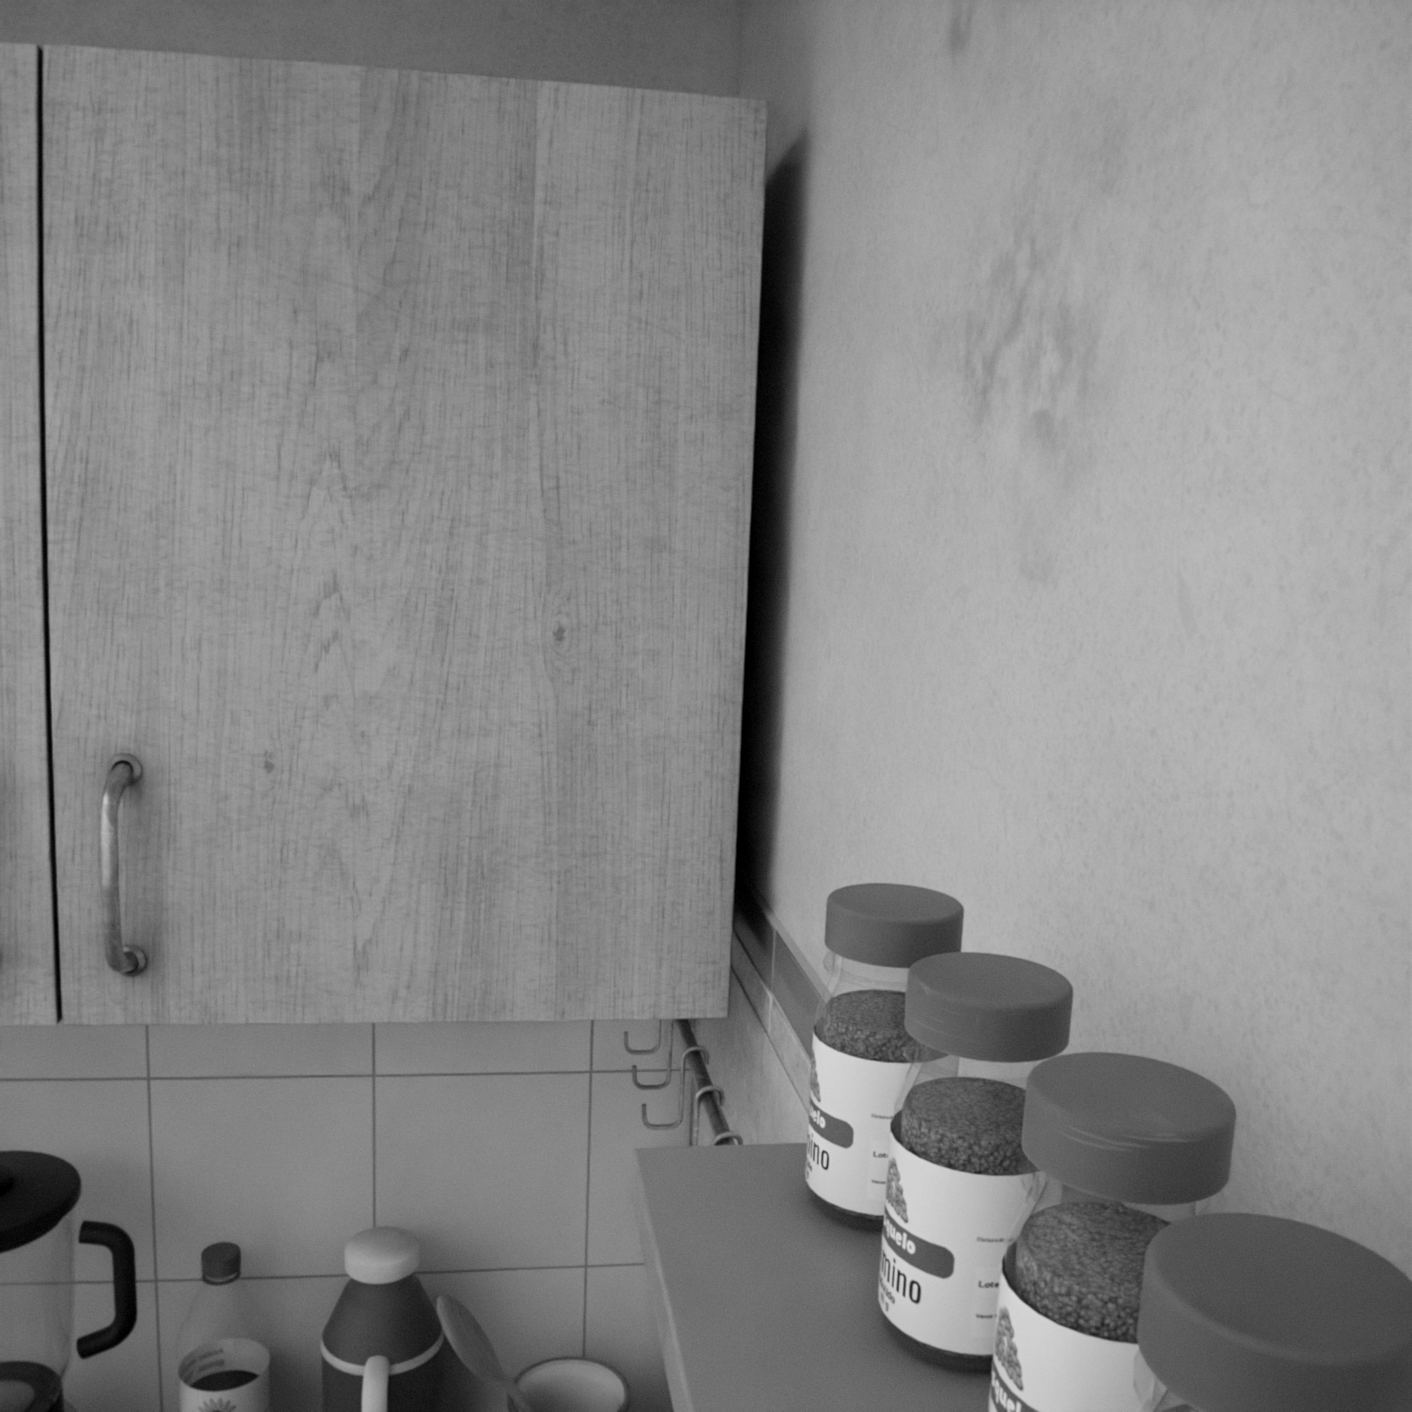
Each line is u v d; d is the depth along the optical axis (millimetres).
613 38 1118
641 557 874
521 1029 1224
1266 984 338
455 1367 1263
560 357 848
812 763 833
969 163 568
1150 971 399
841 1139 383
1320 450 320
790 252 923
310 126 805
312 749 859
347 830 870
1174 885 386
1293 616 330
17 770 833
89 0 1052
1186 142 385
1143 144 411
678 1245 374
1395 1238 286
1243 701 352
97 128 786
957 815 570
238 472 828
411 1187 1230
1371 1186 294
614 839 898
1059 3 475
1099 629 438
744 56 1116
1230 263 361
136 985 863
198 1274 1211
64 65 778
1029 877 492
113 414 811
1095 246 445
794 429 901
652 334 854
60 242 793
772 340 979
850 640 749
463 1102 1226
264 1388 1149
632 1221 1268
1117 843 423
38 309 797
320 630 849
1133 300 417
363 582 849
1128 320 421
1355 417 306
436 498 848
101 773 841
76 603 824
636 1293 1280
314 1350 1239
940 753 594
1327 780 315
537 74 1113
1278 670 336
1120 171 427
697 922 915
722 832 909
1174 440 391
